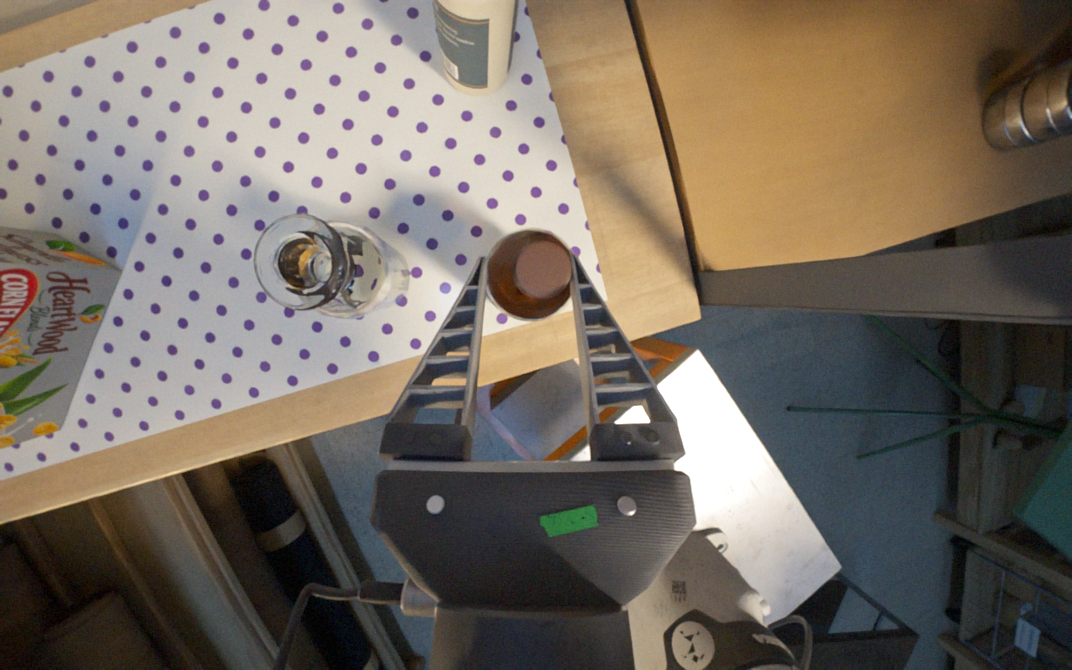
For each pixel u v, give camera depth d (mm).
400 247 283
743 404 1357
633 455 109
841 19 294
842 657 1066
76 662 544
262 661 688
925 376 1454
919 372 1446
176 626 678
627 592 82
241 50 246
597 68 280
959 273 128
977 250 121
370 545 1279
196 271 267
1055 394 1324
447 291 293
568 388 928
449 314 154
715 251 315
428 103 268
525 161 283
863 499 1519
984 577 1546
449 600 83
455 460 115
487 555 89
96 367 269
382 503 99
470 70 235
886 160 321
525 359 311
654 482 99
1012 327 1234
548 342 311
